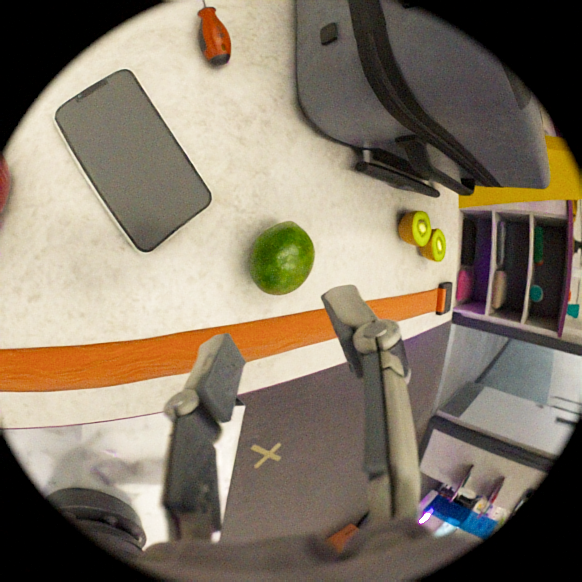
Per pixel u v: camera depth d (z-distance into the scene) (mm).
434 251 373
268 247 206
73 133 130
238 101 206
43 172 129
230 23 175
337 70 174
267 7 188
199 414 72
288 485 1169
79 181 149
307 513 1332
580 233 975
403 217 345
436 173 239
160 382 211
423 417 1978
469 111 137
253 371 263
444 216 447
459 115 147
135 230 176
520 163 198
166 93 169
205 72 181
